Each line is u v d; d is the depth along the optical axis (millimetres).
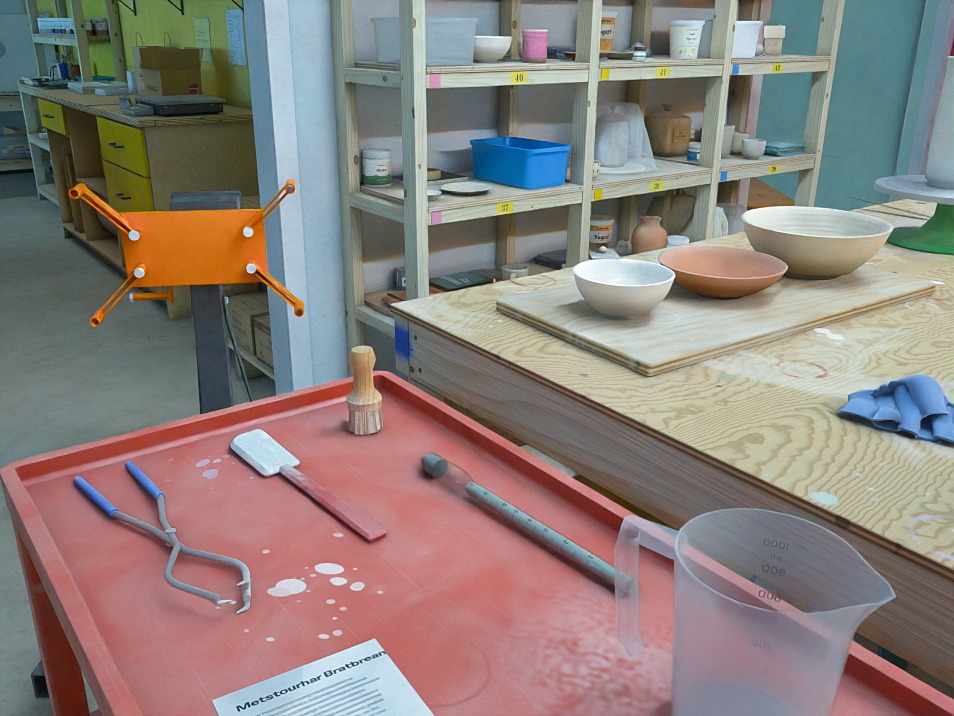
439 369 1172
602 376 985
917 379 859
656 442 866
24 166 6759
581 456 966
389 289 2880
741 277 1268
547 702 609
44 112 5113
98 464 931
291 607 707
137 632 677
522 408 1037
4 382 3301
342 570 754
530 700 611
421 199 2341
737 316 1141
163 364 3485
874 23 4863
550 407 993
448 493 880
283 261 2621
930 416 863
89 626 650
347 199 2641
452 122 2848
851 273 1343
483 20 2804
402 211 2399
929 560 654
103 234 5065
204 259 1935
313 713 597
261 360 3155
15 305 4198
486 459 949
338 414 1057
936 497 736
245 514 840
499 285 1328
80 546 788
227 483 897
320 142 2590
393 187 2635
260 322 3086
